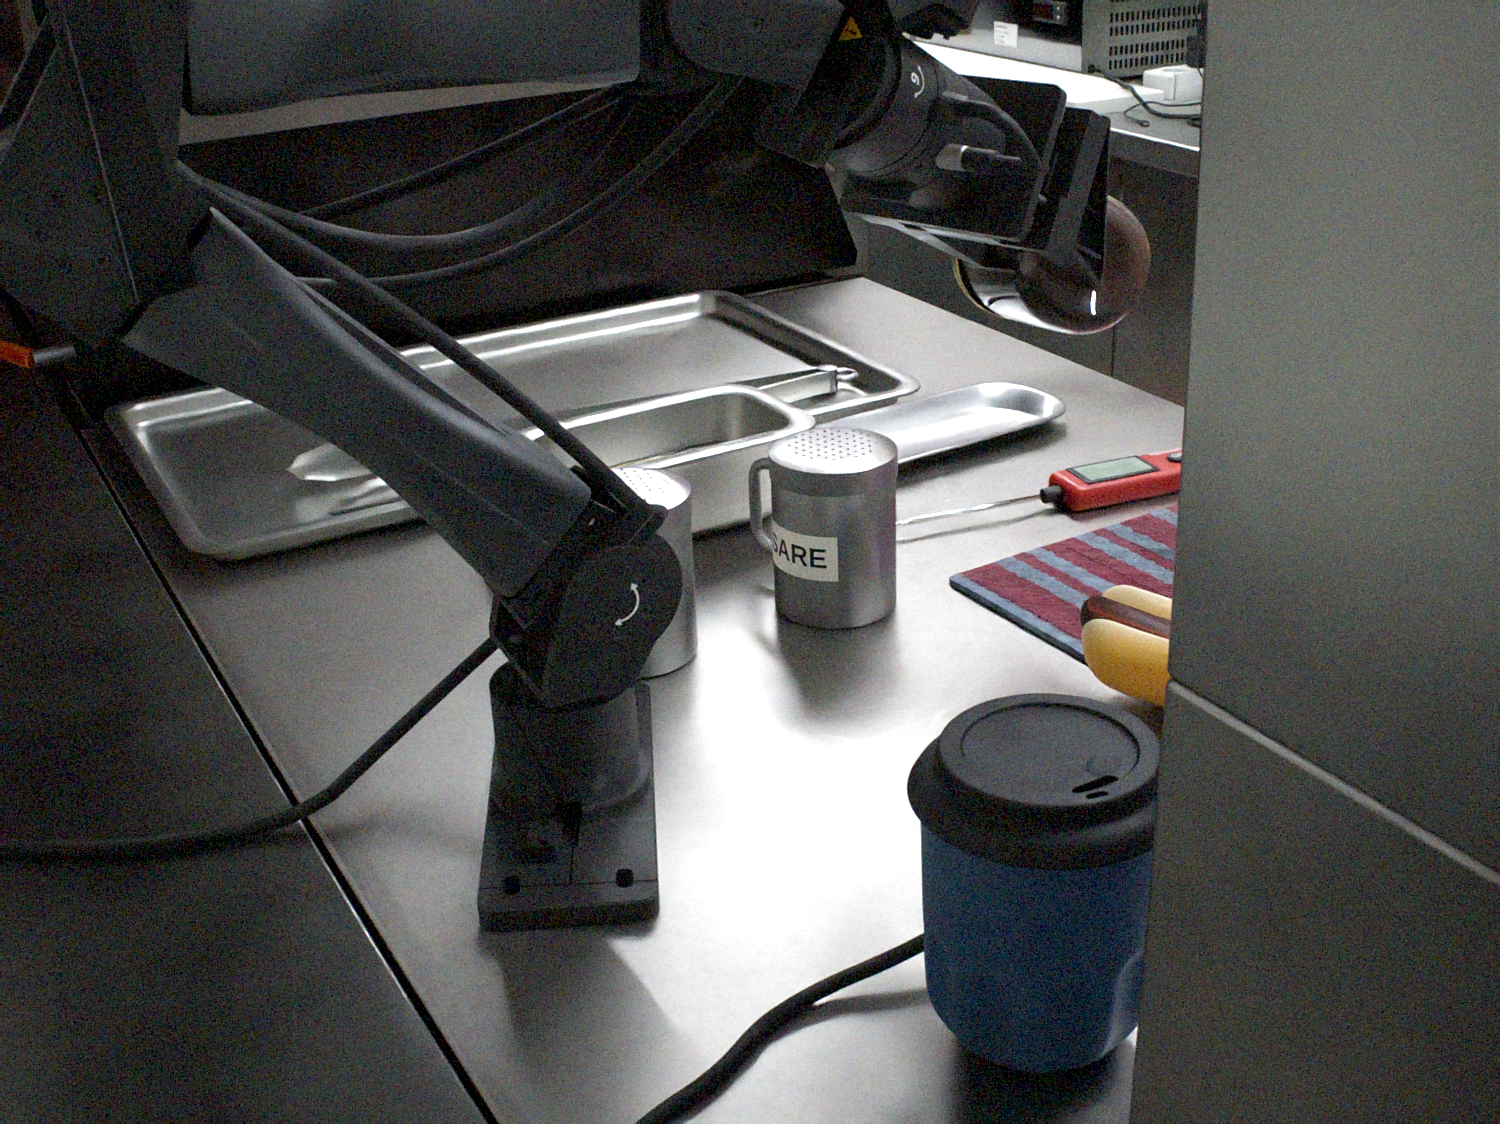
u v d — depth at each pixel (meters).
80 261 0.580
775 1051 0.634
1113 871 0.561
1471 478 0.369
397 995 0.669
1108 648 0.826
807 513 0.923
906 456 1.140
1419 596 0.389
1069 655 0.912
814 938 0.696
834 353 1.341
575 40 0.640
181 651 0.945
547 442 1.066
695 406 1.116
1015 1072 0.618
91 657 0.941
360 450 0.657
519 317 1.464
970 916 0.579
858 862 0.745
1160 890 0.501
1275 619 0.434
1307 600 0.422
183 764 0.834
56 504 1.150
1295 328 0.405
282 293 0.623
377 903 0.725
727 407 1.123
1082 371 1.336
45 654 0.945
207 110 0.592
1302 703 0.432
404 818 0.786
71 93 0.560
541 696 0.731
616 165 1.462
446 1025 0.651
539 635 0.722
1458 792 0.391
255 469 1.195
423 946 0.697
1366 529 0.399
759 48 0.670
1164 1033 0.515
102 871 0.750
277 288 0.621
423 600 0.997
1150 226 2.454
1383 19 0.360
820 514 0.921
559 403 1.300
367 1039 0.644
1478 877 0.391
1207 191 0.420
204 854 0.761
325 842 0.769
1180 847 0.489
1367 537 0.400
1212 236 0.422
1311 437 0.408
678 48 0.657
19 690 0.907
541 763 0.751
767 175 1.538
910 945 0.668
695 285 1.539
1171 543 1.028
